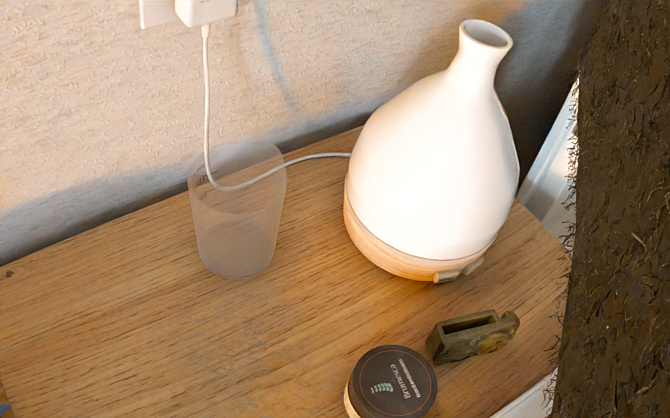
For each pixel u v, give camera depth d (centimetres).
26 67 30.0
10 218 37.0
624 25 7.6
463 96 34.8
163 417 32.1
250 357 36.4
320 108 52.4
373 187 38.4
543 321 42.3
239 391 34.5
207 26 34.4
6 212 36.3
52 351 33.3
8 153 33.2
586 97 9.1
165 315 37.3
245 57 42.0
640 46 6.3
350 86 52.8
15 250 39.4
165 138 42.6
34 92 31.7
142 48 35.3
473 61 33.2
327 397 35.3
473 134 35.1
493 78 34.6
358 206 40.6
